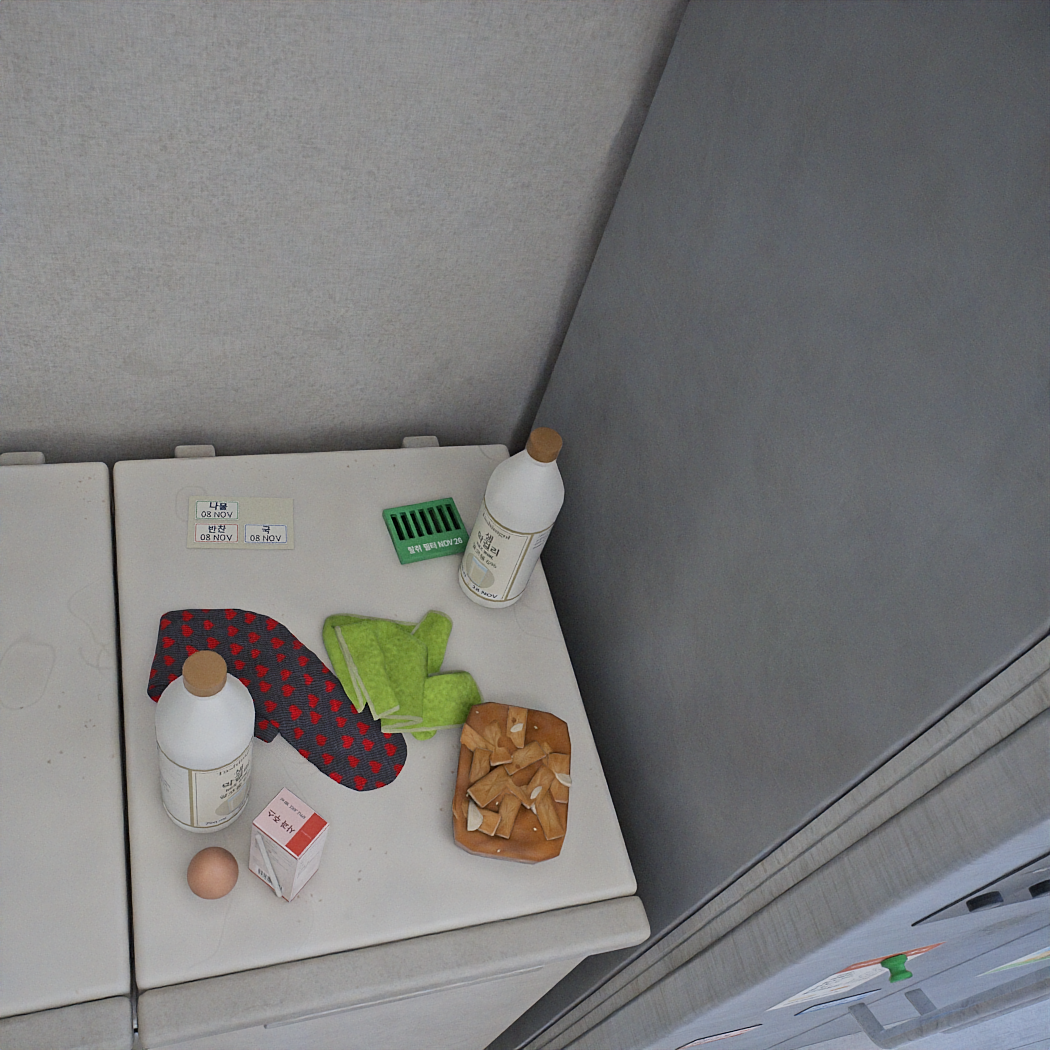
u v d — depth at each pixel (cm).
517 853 96.9
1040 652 59.3
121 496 113.2
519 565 108.7
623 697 112.8
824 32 72.9
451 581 116.5
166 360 116.9
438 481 124.2
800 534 79.6
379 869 96.7
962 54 61.0
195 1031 86.1
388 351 124.2
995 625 61.6
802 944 83.1
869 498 71.7
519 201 110.3
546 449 97.5
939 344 64.4
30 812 92.6
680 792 101.5
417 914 95.1
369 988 90.7
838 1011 135.2
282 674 104.2
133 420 123.5
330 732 102.8
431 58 94.4
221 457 119.2
